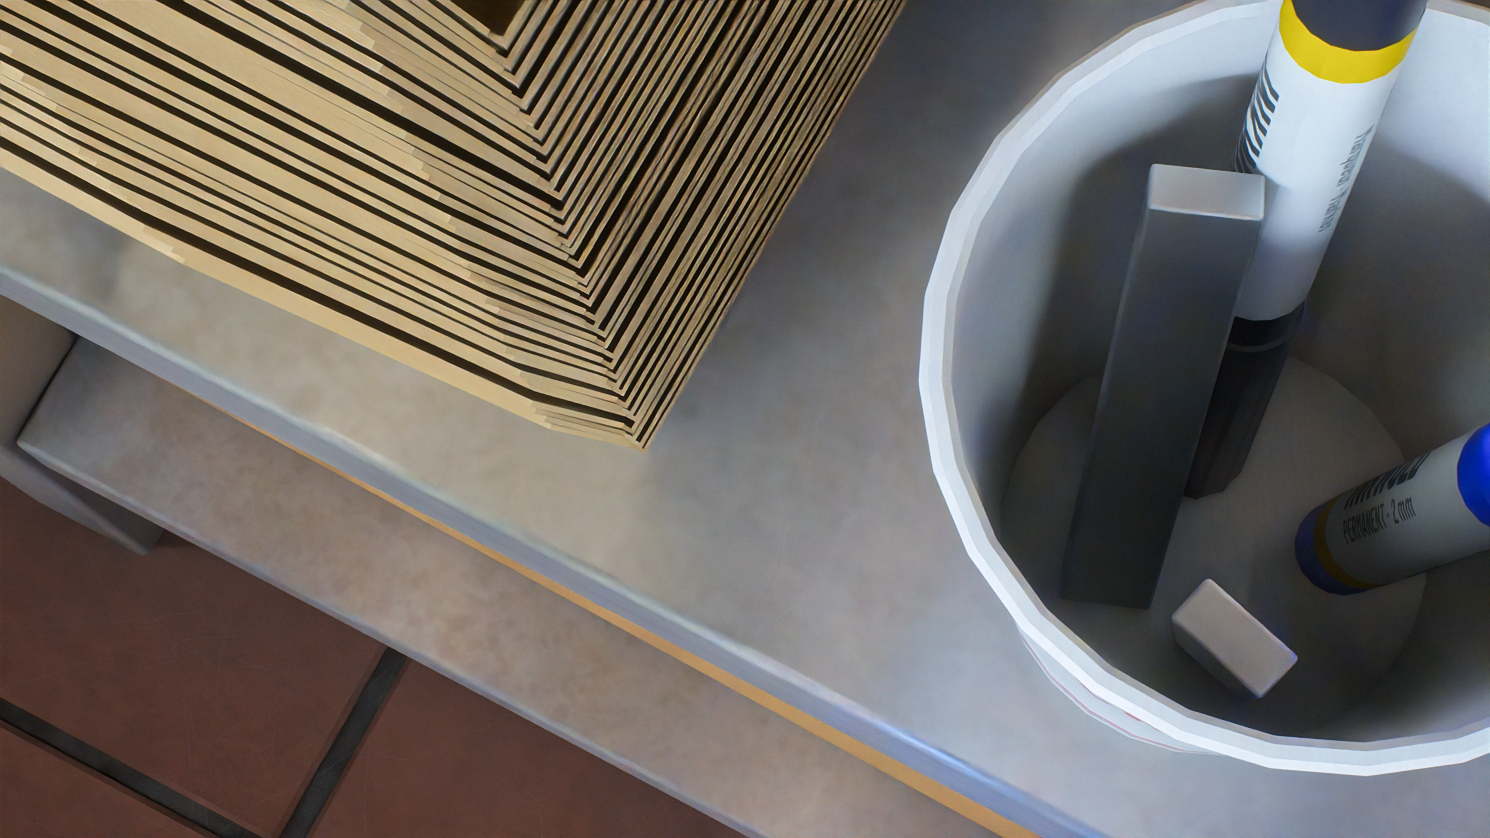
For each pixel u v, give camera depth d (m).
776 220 0.370
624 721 0.785
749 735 0.783
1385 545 0.362
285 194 0.260
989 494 0.380
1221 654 0.305
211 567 0.972
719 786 0.780
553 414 0.319
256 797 0.955
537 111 0.237
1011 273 0.341
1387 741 0.296
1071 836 0.411
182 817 0.956
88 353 0.813
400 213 0.245
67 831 0.955
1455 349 0.374
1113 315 0.393
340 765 0.960
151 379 0.811
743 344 0.420
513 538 0.417
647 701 0.786
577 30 0.243
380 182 0.236
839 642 0.410
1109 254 0.369
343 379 0.421
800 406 0.418
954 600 0.411
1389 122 0.337
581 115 0.251
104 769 0.963
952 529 0.413
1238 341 0.357
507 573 0.795
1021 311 0.358
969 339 0.330
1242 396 0.371
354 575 0.797
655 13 0.257
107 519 0.915
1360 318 0.389
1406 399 0.396
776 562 0.413
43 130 0.250
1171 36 0.313
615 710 0.786
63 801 0.957
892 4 0.374
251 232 0.263
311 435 0.422
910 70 0.428
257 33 0.205
